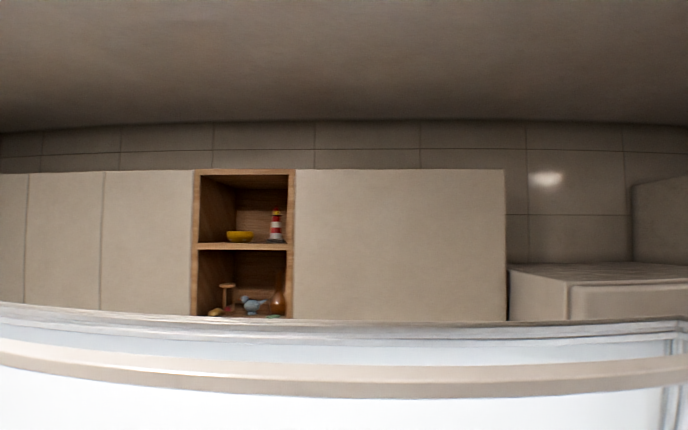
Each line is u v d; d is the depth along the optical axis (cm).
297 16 73.1
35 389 56.7
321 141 140.3
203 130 142.8
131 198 108.1
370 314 102.4
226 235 128.6
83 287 107.0
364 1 68.1
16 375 57.1
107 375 29.0
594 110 122.5
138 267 106.5
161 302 105.5
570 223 133.7
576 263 126.0
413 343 52.0
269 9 70.5
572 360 53.7
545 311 81.5
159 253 106.5
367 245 103.8
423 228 103.4
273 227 119.3
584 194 134.1
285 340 52.8
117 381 29.0
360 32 79.2
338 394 28.2
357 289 103.1
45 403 56.5
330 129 140.4
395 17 73.3
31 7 62.7
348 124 140.2
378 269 103.2
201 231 108.8
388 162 138.5
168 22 73.5
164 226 107.0
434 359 54.6
